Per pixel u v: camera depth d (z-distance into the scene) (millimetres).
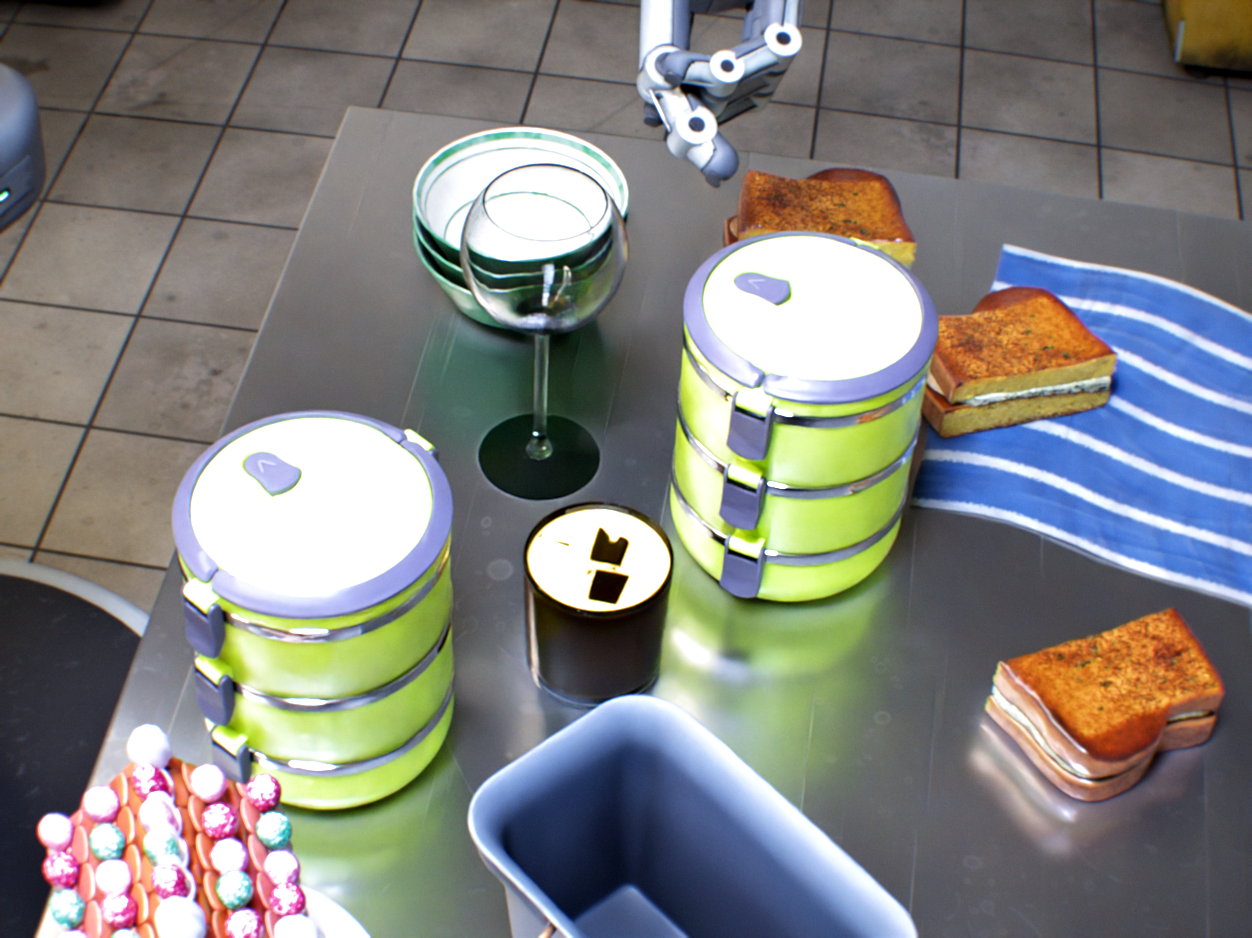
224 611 1096
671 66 1313
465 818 1224
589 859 1148
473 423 1444
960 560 1376
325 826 1215
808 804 1240
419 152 1643
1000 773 1260
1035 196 1639
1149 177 3008
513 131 1515
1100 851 1223
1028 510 1406
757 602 1345
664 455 1430
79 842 997
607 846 1156
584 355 1494
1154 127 3092
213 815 974
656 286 1546
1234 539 1396
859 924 1038
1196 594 1363
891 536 1332
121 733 1253
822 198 1548
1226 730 1287
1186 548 1388
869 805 1241
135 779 953
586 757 1101
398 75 3095
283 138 2983
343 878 1191
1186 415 1476
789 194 1547
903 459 1276
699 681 1300
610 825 1147
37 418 2586
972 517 1403
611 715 1106
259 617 1086
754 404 1205
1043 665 1257
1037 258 1583
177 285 2763
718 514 1294
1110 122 3094
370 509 1122
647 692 1293
